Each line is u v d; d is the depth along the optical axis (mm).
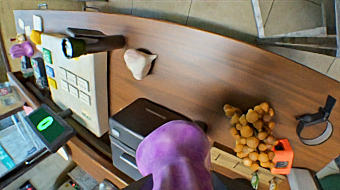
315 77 173
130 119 272
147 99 352
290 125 220
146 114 297
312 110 192
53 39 347
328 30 171
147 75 322
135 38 296
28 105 590
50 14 406
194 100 294
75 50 202
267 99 225
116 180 364
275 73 203
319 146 204
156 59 295
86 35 208
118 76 365
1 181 1109
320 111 184
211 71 254
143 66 265
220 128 293
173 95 313
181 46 260
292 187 213
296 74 187
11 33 862
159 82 315
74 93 383
